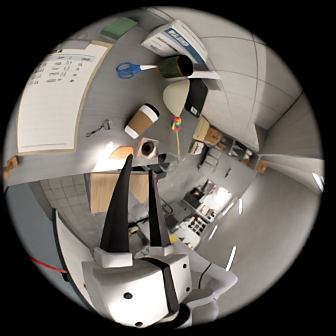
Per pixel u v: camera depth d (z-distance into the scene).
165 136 0.408
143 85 0.218
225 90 0.360
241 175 2.865
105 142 0.244
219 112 0.798
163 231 0.091
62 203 0.792
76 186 0.925
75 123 0.150
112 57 0.102
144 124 0.245
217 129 1.876
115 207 0.063
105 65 0.110
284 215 0.528
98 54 0.069
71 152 0.177
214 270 0.149
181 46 0.102
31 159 0.070
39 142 0.082
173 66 0.164
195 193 5.012
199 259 0.211
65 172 0.180
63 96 0.086
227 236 2.573
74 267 0.306
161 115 0.332
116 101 0.200
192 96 0.353
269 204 1.287
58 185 0.696
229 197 6.365
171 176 2.620
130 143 0.309
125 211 0.069
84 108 0.150
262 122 0.395
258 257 0.494
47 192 0.559
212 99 0.580
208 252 2.776
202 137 1.537
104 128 0.211
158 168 1.252
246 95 0.275
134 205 0.467
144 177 0.632
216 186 6.871
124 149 0.294
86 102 0.145
